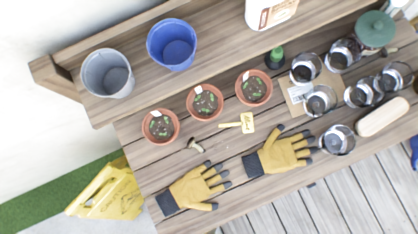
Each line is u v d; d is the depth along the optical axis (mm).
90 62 692
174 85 744
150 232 1913
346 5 748
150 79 749
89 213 1450
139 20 706
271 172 1084
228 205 1091
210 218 1088
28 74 809
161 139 1056
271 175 1096
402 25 1142
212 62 746
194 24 761
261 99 1057
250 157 1094
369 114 1066
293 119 1118
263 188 1092
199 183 1089
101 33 707
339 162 1090
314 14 749
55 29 694
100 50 683
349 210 1870
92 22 723
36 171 1678
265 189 1091
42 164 1598
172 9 706
